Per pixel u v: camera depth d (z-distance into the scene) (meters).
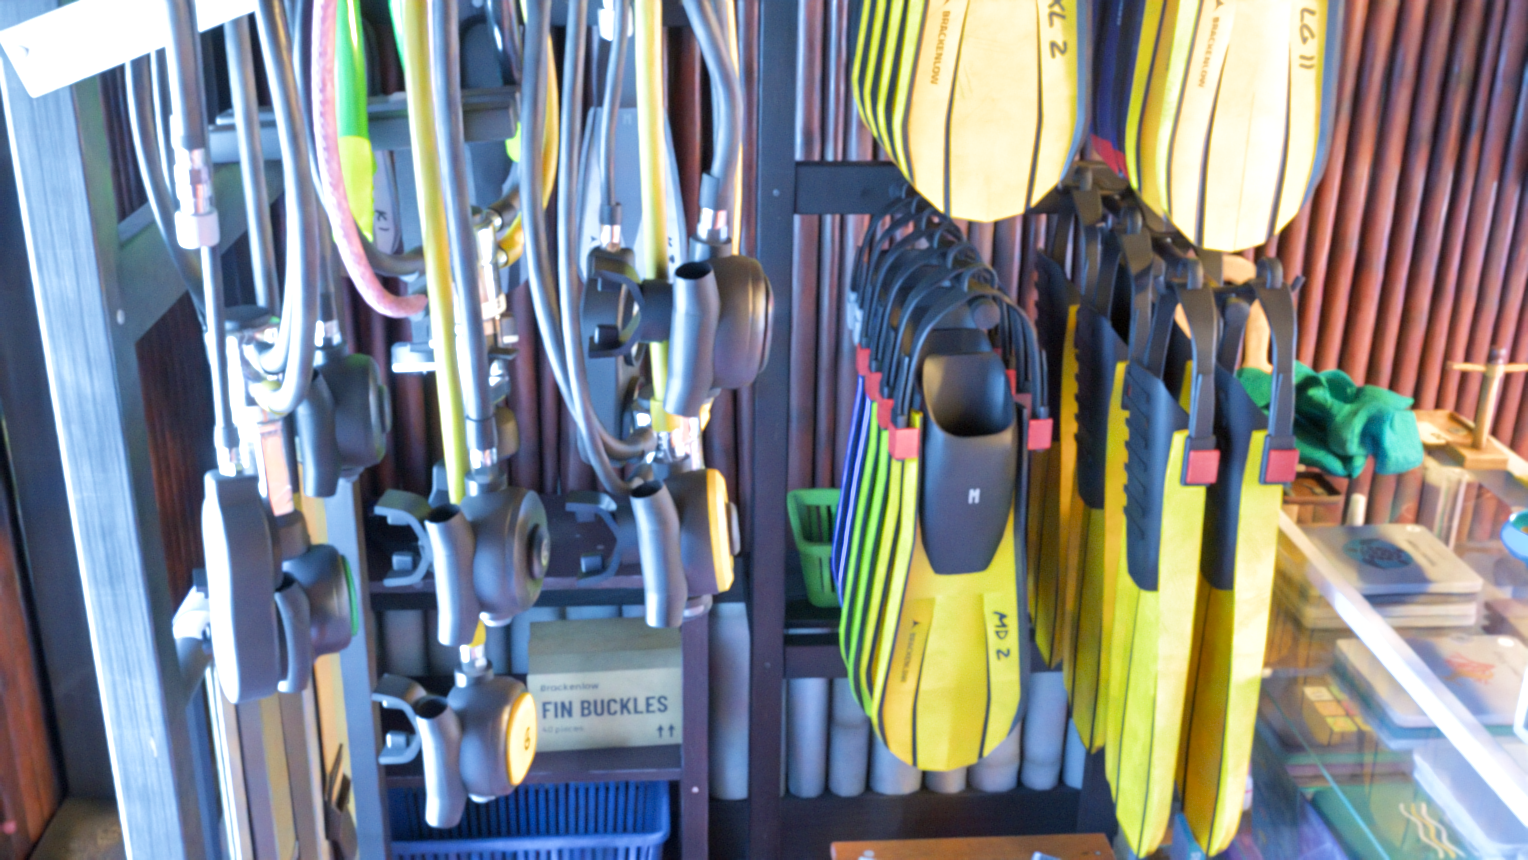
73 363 0.906
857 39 1.858
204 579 0.969
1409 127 2.460
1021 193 1.581
